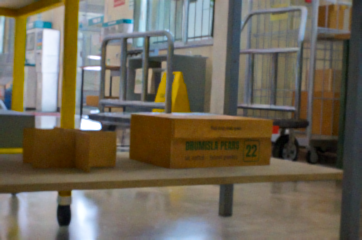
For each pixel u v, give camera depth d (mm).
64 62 1678
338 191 2610
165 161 1421
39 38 10495
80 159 1318
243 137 1517
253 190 2535
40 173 1235
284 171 1450
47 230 1655
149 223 1800
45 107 10383
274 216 1991
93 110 9088
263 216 1983
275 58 3433
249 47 4116
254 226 1822
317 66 4722
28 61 10984
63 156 1339
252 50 3556
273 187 2646
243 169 1455
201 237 1650
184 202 2180
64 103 1673
